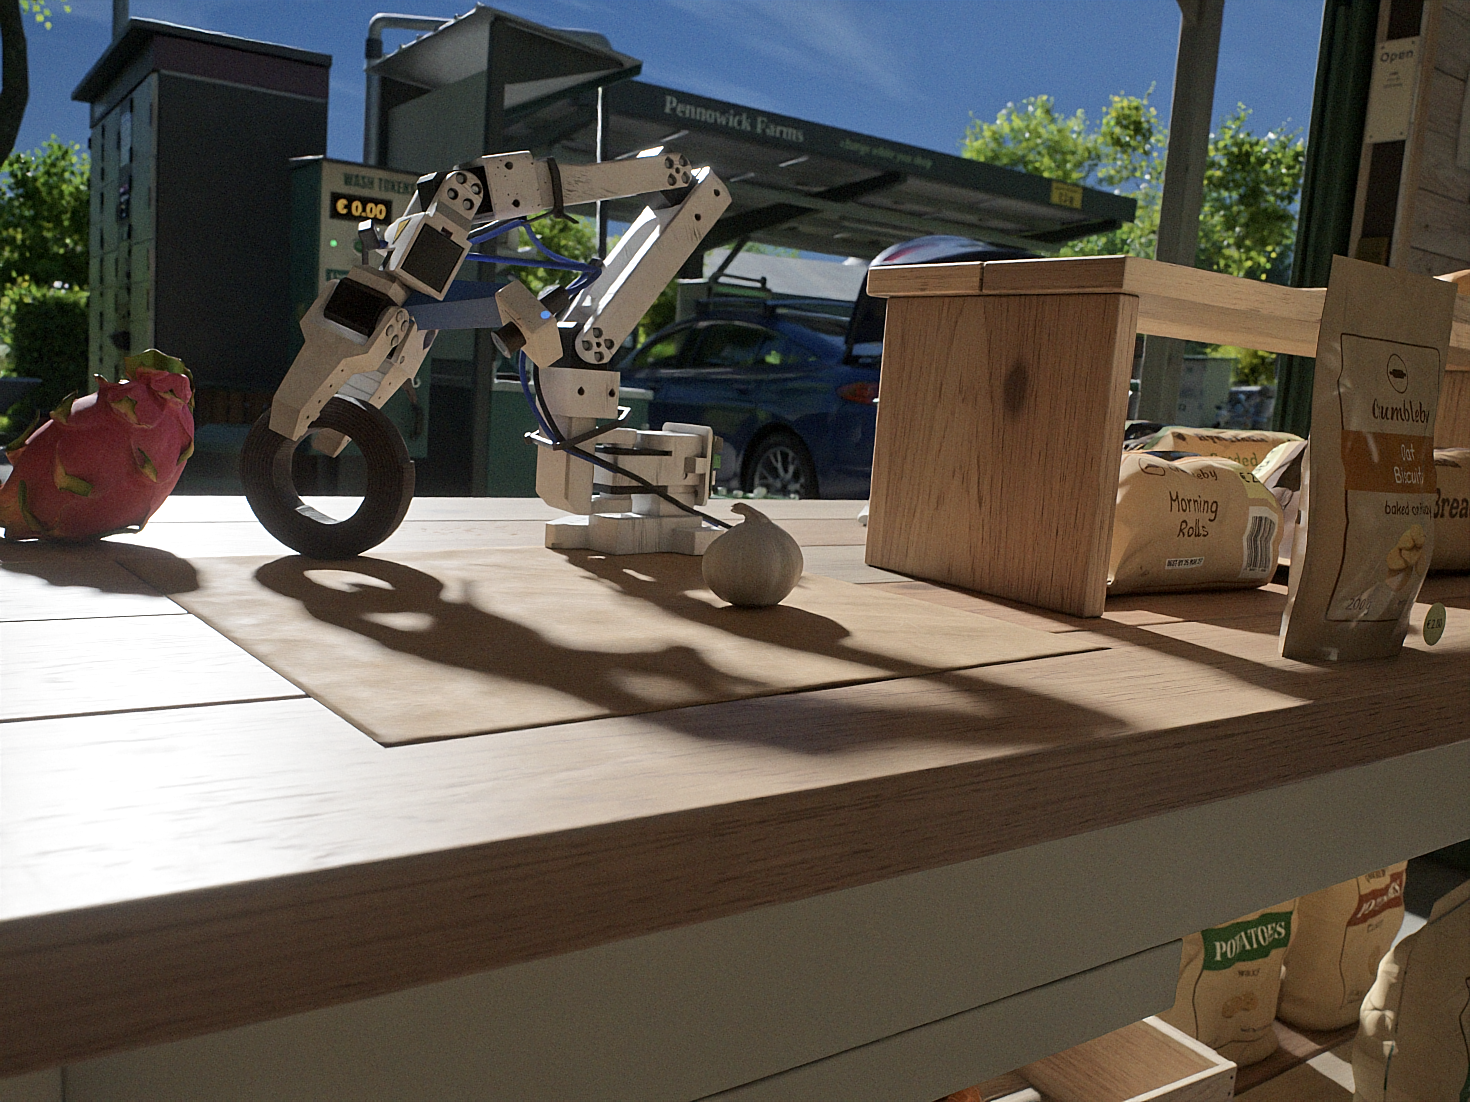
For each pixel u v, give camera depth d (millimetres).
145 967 244
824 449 6761
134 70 4572
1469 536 955
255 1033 310
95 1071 289
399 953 276
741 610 599
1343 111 2509
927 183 11231
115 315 5039
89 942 237
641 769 347
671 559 746
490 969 291
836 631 564
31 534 638
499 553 721
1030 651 551
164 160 4324
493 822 298
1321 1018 1461
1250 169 14112
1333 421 567
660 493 767
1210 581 772
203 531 726
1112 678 510
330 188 3566
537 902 295
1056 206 11273
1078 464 648
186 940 248
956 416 721
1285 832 589
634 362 8745
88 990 238
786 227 13429
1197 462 780
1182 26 3739
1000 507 694
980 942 470
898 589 701
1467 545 955
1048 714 442
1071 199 11360
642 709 408
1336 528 573
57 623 467
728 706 421
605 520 749
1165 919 541
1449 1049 1066
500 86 3738
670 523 774
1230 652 585
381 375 678
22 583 538
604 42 5046
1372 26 2510
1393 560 577
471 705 397
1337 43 2491
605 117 5097
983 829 385
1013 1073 1319
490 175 663
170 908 245
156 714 363
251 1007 258
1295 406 2599
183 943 248
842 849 351
